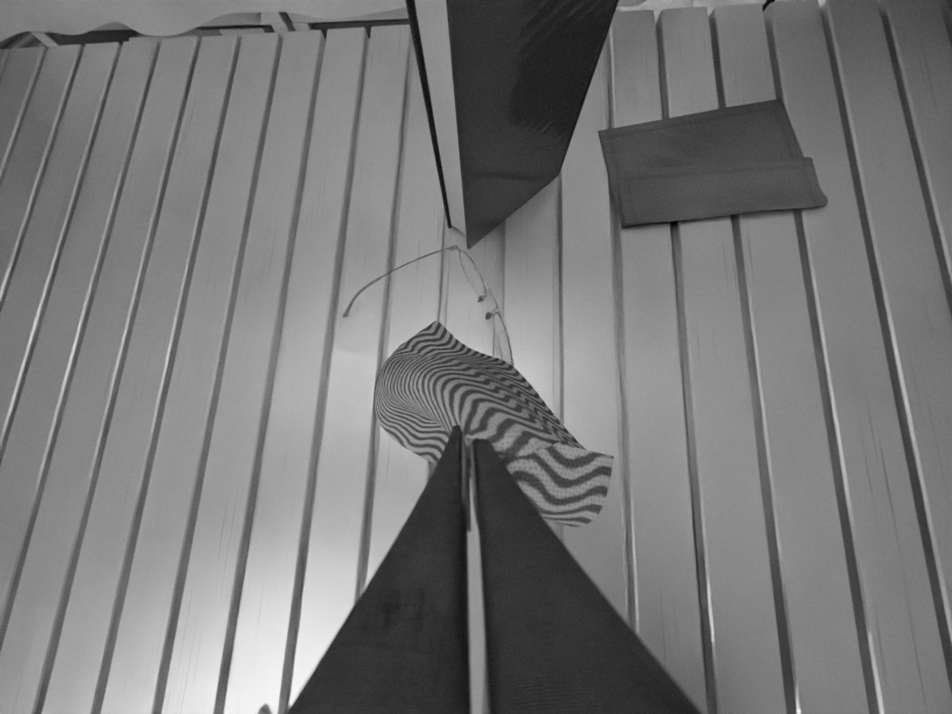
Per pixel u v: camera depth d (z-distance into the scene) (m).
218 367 0.322
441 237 0.325
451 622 0.053
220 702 0.270
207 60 0.395
